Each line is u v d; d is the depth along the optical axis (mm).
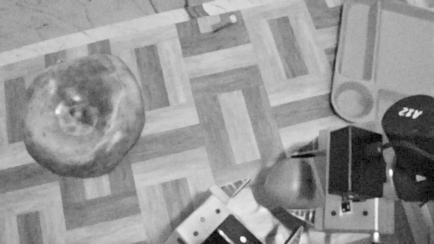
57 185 628
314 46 703
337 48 702
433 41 704
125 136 607
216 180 630
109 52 702
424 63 690
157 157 642
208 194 460
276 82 681
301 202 486
